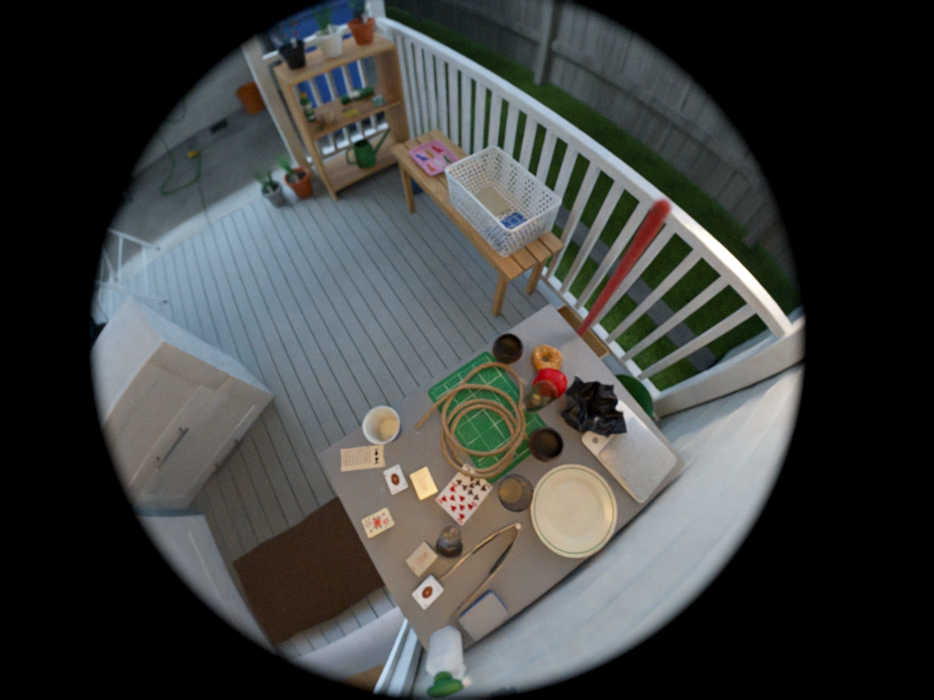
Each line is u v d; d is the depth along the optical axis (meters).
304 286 1.917
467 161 1.388
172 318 1.871
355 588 1.263
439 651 0.545
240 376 1.405
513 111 1.239
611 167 0.994
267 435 1.561
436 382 0.892
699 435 0.923
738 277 0.802
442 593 0.685
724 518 0.489
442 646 0.562
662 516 0.677
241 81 2.669
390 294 1.869
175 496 1.297
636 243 0.498
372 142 2.309
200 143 2.671
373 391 1.636
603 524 0.718
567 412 0.822
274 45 1.959
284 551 1.329
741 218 1.949
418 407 0.866
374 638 1.186
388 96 1.892
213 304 1.896
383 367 1.687
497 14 2.660
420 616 0.665
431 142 1.697
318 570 1.300
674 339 1.688
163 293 1.957
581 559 0.701
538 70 2.657
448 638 0.590
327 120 1.763
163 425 1.092
